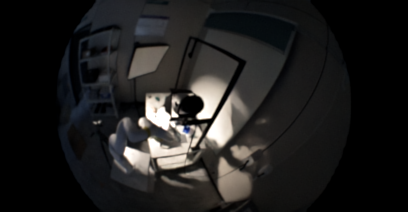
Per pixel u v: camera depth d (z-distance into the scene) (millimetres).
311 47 297
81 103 1146
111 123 1485
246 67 844
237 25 749
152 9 998
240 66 558
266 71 674
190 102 530
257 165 783
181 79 2343
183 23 1467
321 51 212
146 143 1601
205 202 1067
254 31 610
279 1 325
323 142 241
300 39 367
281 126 630
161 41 1557
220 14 927
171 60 1926
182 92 740
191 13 1357
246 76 855
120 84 1670
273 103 705
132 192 764
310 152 338
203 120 781
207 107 1407
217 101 1222
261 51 682
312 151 323
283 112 622
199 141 1004
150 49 1017
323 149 220
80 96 1129
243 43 833
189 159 1483
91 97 1049
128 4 634
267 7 501
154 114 1242
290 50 494
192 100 535
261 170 657
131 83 1810
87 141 803
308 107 420
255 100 787
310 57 340
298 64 461
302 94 466
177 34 1590
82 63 920
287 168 494
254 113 877
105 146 1070
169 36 1555
